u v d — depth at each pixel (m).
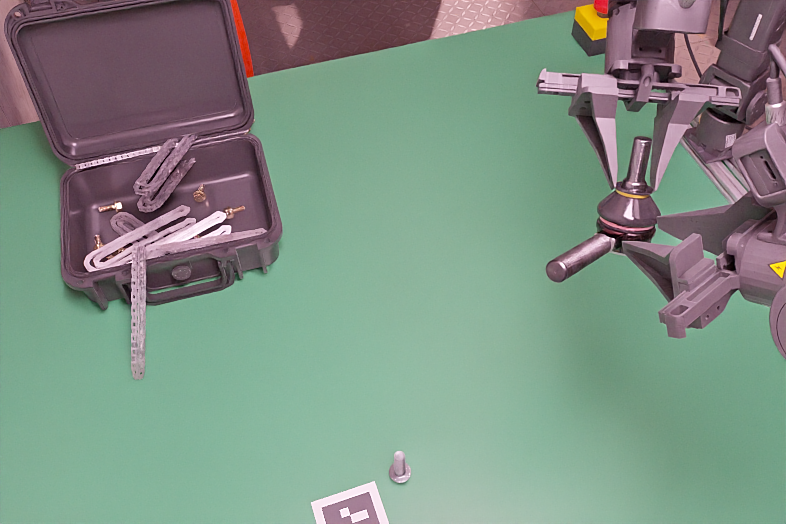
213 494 0.804
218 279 0.965
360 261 0.998
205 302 0.960
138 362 0.876
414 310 0.948
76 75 0.978
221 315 0.947
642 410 0.858
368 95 1.209
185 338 0.927
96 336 0.930
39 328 0.939
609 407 0.861
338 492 0.803
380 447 0.834
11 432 0.852
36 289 0.977
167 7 0.959
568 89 0.644
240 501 0.799
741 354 0.902
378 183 1.087
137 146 1.029
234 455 0.831
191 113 1.049
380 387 0.881
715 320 0.933
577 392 0.873
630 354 0.904
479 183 1.084
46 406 0.872
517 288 0.967
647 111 1.176
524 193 1.071
